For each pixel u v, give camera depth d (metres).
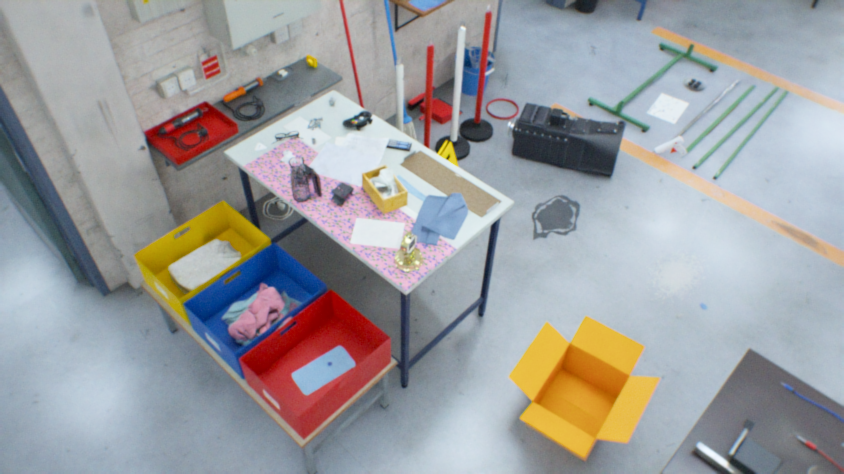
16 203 3.845
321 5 3.425
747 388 2.346
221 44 3.301
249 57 3.500
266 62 3.605
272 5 3.191
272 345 2.816
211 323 3.036
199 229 3.272
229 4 3.008
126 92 2.971
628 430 2.812
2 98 2.668
